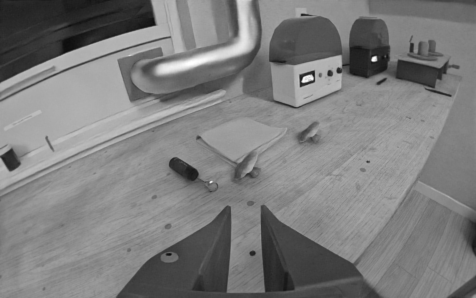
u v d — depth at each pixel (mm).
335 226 252
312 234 250
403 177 291
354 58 771
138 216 324
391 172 308
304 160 385
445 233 843
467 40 616
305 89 568
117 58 600
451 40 692
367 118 480
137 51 624
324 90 615
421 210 1041
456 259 690
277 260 67
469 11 544
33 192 422
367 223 241
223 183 368
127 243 277
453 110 821
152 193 371
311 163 374
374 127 439
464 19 584
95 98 609
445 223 895
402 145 362
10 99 451
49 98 525
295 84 545
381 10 963
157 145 528
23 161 511
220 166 412
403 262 816
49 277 220
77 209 353
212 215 309
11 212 358
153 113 624
